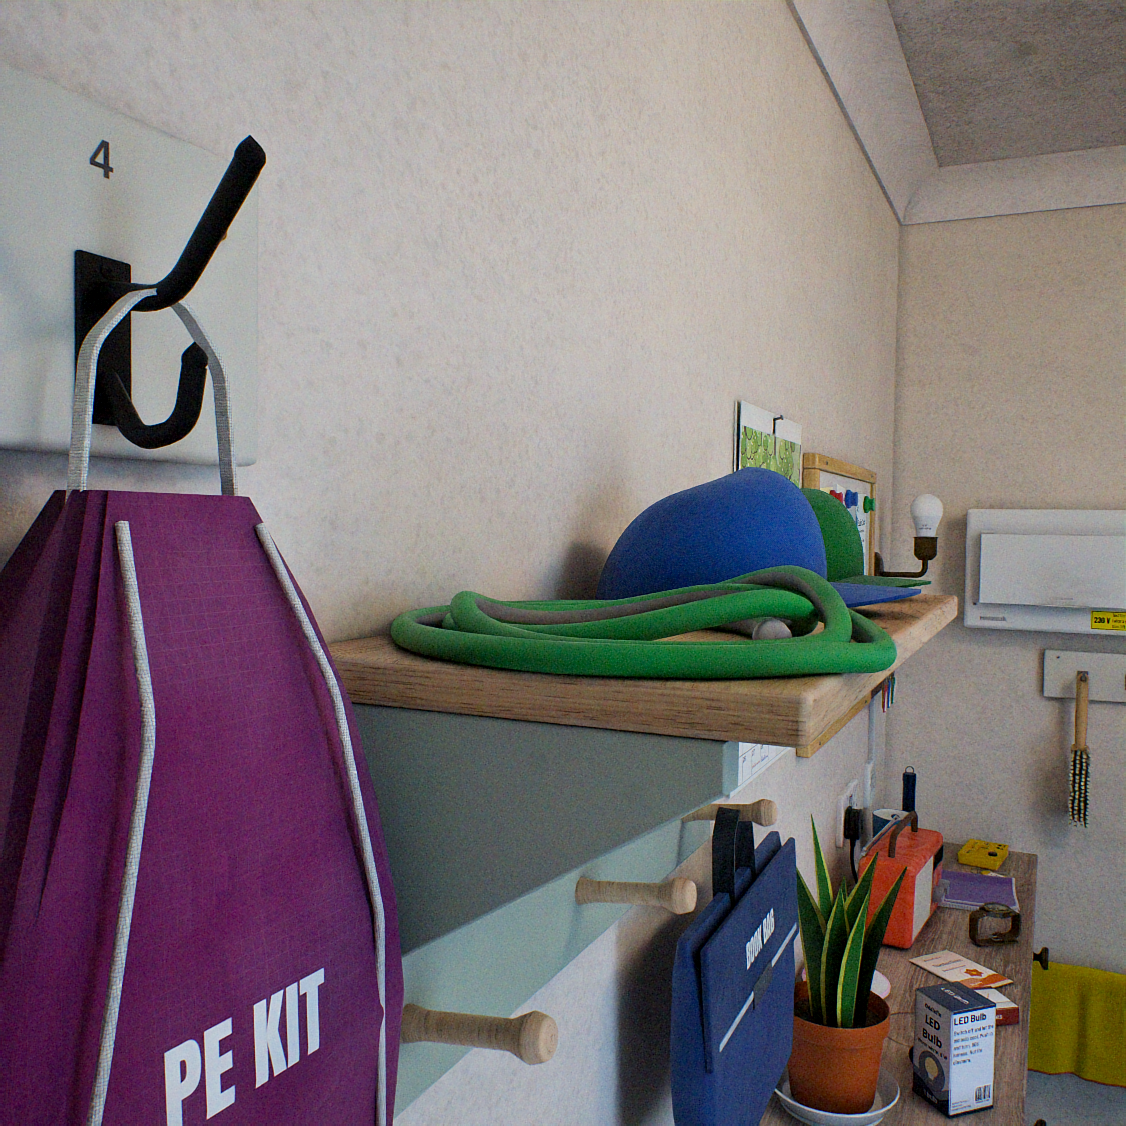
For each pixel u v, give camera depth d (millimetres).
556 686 406
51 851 280
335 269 500
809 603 493
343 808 386
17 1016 269
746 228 1145
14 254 327
